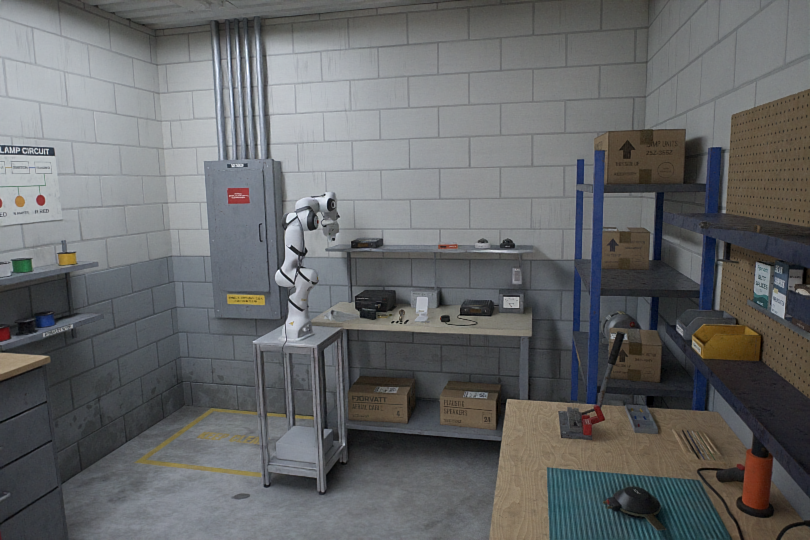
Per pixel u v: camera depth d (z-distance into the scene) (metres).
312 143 3.906
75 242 3.374
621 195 3.506
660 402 2.905
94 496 3.151
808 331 1.223
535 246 3.671
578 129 3.502
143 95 3.943
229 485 3.256
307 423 4.099
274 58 3.874
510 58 3.529
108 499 3.119
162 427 4.065
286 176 3.985
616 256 2.608
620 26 3.360
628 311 3.600
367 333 4.028
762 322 1.574
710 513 1.381
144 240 3.984
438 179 3.747
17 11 2.948
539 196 3.618
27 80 3.021
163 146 4.170
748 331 1.644
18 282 2.991
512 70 3.539
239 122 4.004
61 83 3.246
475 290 3.804
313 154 3.915
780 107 1.472
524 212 3.655
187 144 4.123
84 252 3.443
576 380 3.085
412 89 3.695
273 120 3.944
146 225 4.002
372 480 3.288
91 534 2.798
